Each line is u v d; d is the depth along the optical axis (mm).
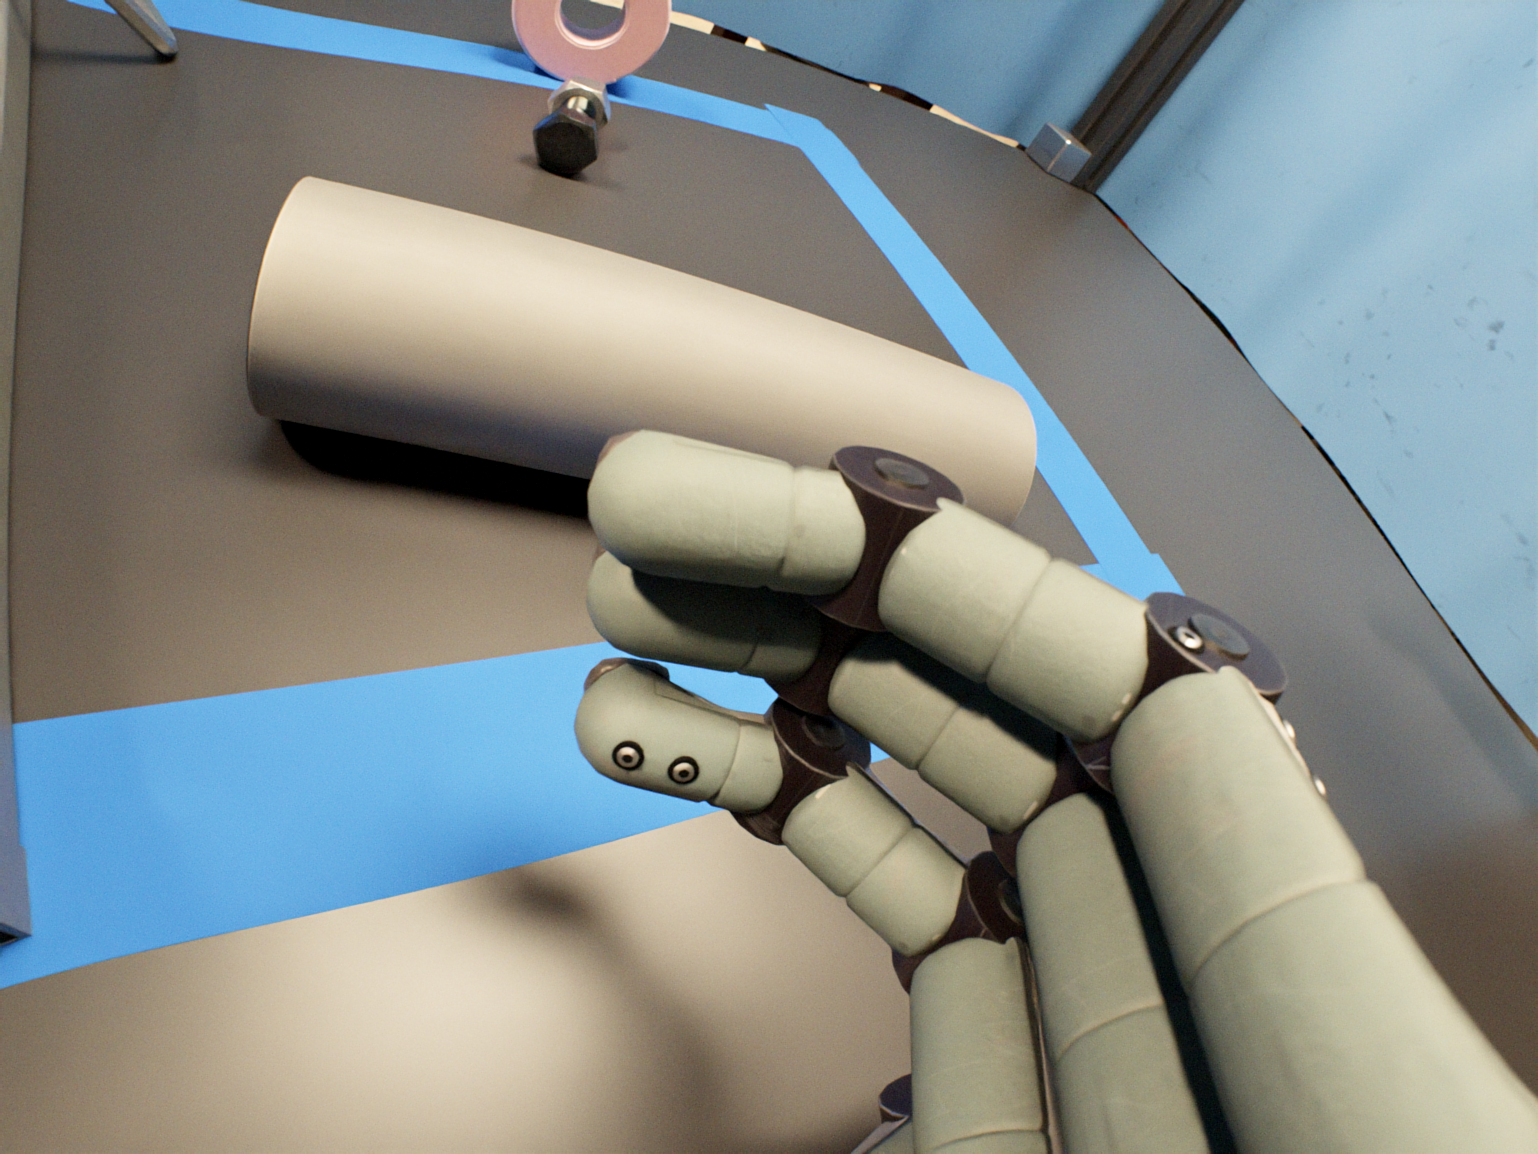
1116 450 328
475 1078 102
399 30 286
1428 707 356
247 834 107
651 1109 110
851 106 477
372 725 127
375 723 128
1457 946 238
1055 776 77
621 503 67
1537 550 419
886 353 177
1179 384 435
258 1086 89
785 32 491
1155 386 408
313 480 149
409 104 251
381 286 127
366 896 111
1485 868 285
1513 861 303
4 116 145
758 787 89
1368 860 241
